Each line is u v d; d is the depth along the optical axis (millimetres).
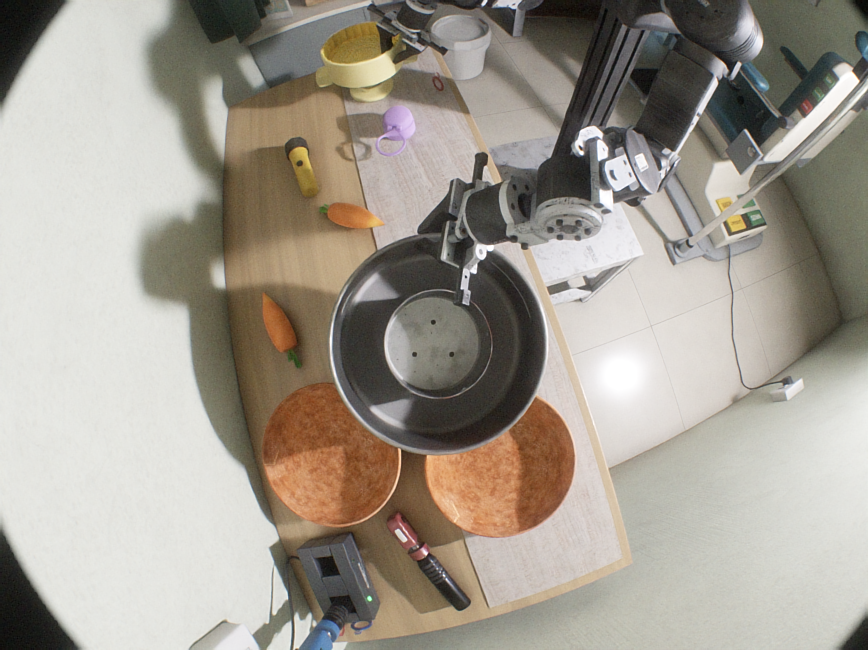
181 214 485
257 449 530
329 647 303
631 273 1416
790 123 703
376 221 590
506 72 1695
